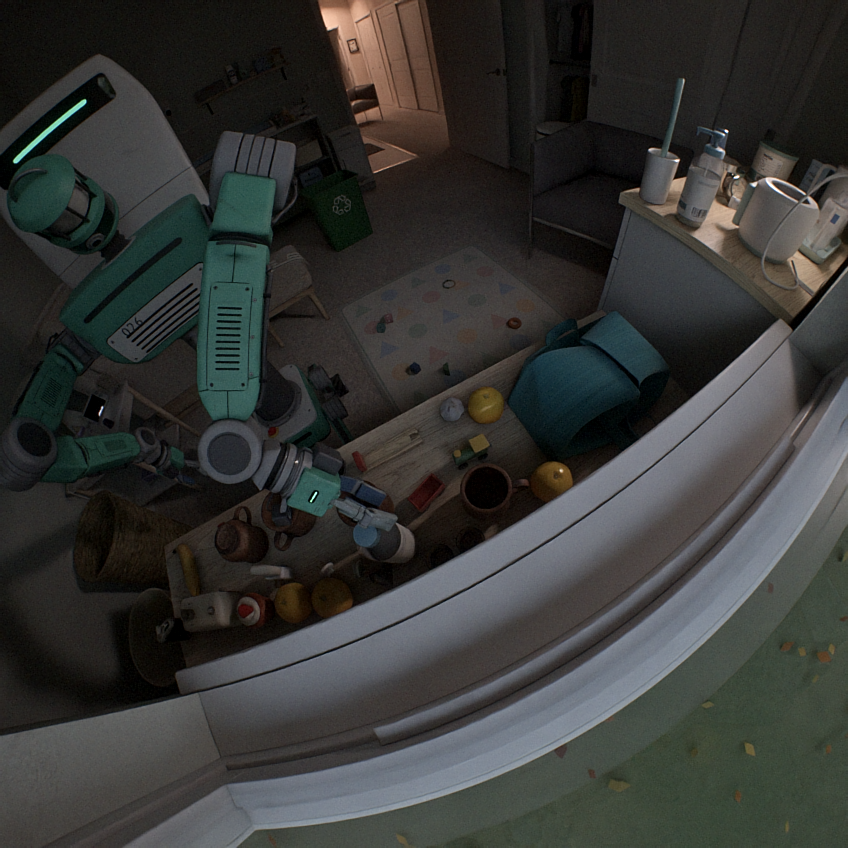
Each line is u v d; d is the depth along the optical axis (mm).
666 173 455
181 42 1133
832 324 246
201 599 505
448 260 1893
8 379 760
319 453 359
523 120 2009
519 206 2117
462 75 2021
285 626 539
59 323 966
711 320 534
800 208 289
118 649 805
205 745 212
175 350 1284
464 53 1793
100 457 454
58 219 261
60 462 348
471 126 2460
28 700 376
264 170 271
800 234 321
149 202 481
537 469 551
